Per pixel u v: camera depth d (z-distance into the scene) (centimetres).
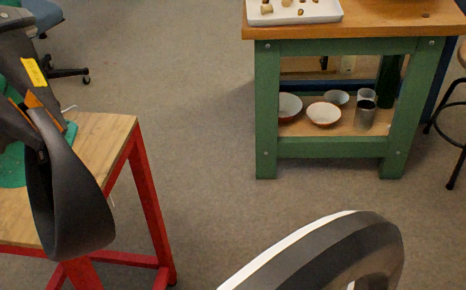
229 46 275.4
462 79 178.0
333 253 17.0
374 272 22.7
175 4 323.2
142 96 240.9
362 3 146.7
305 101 194.5
